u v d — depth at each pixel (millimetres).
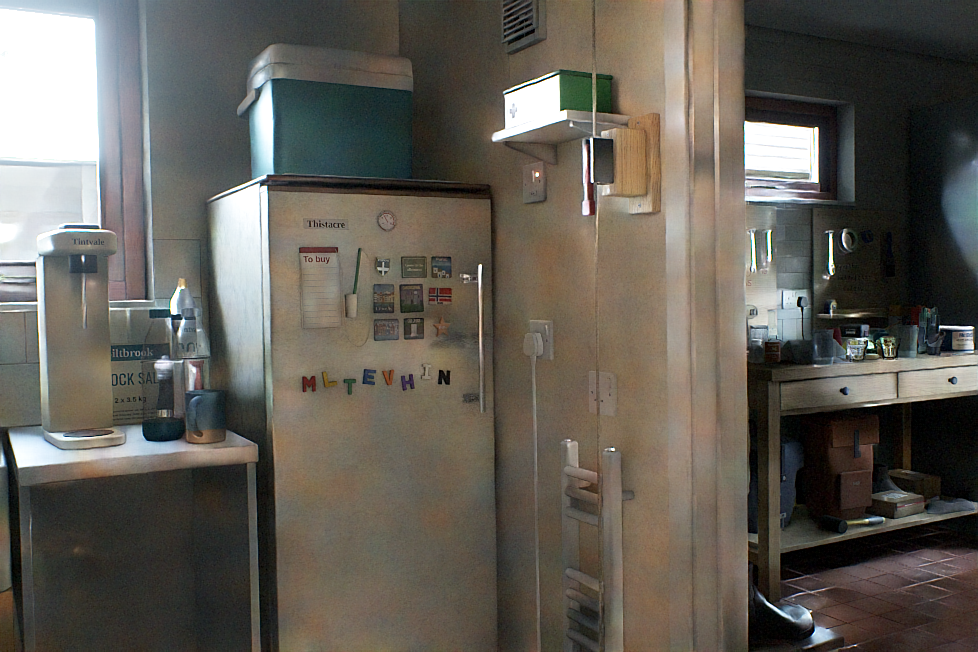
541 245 2093
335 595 2058
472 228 2200
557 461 2065
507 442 2255
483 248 2215
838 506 3982
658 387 1753
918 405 4779
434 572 2174
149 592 2431
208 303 2485
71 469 1782
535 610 2168
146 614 2429
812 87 4425
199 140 2463
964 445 4564
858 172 4594
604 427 1907
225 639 2195
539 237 2099
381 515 2106
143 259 2498
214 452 1912
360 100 2292
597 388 1709
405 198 2115
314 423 2025
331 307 2030
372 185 2099
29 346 2278
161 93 2414
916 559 4146
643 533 1807
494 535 2250
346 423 2060
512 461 2237
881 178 4676
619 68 1824
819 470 4016
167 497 2447
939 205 4639
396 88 2335
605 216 1880
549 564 2108
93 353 2057
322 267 2018
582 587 1996
